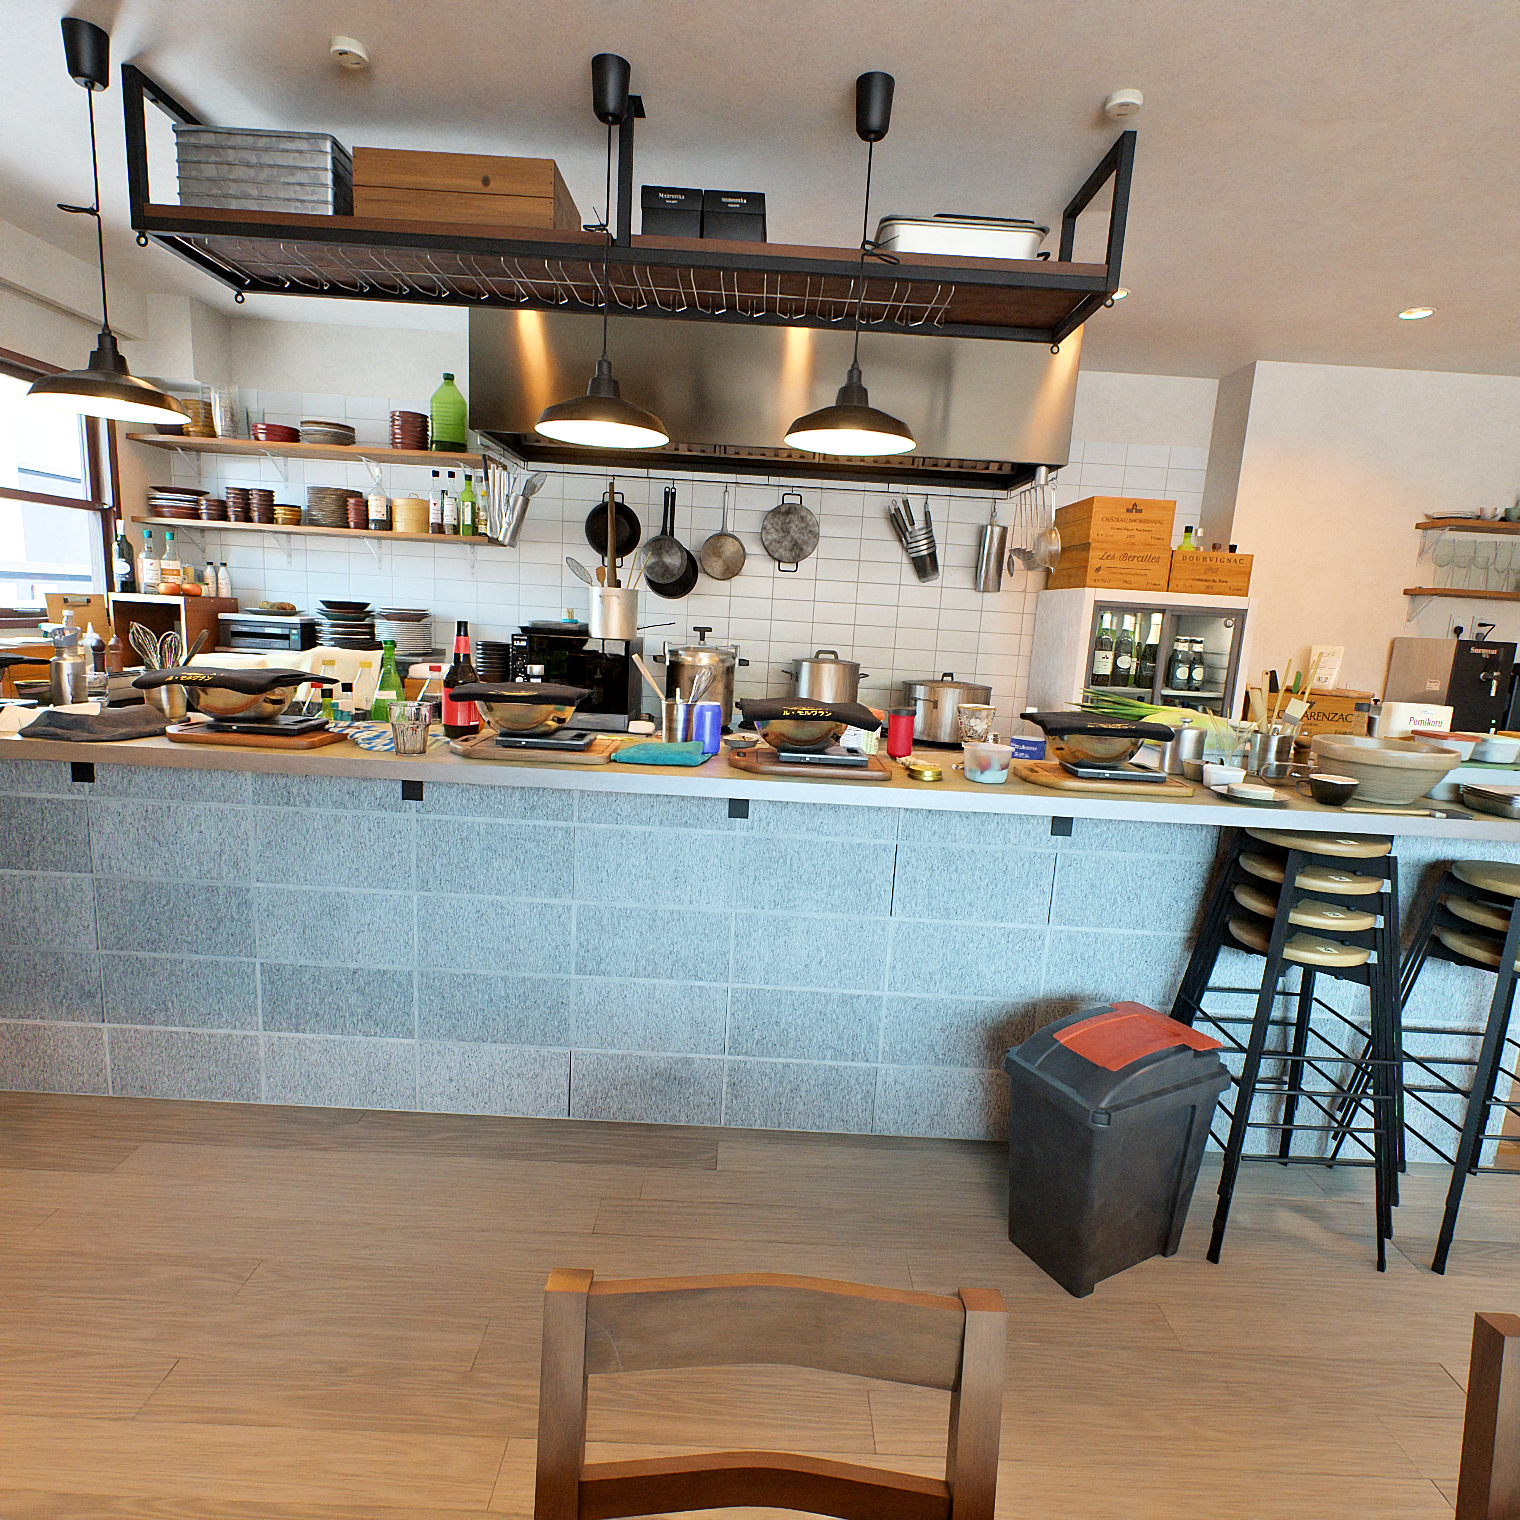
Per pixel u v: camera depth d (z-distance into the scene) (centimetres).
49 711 188.0
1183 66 182.3
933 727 376.6
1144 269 285.8
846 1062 229.9
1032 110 201.0
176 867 220.0
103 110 224.7
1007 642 424.0
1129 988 226.5
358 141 232.9
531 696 186.0
